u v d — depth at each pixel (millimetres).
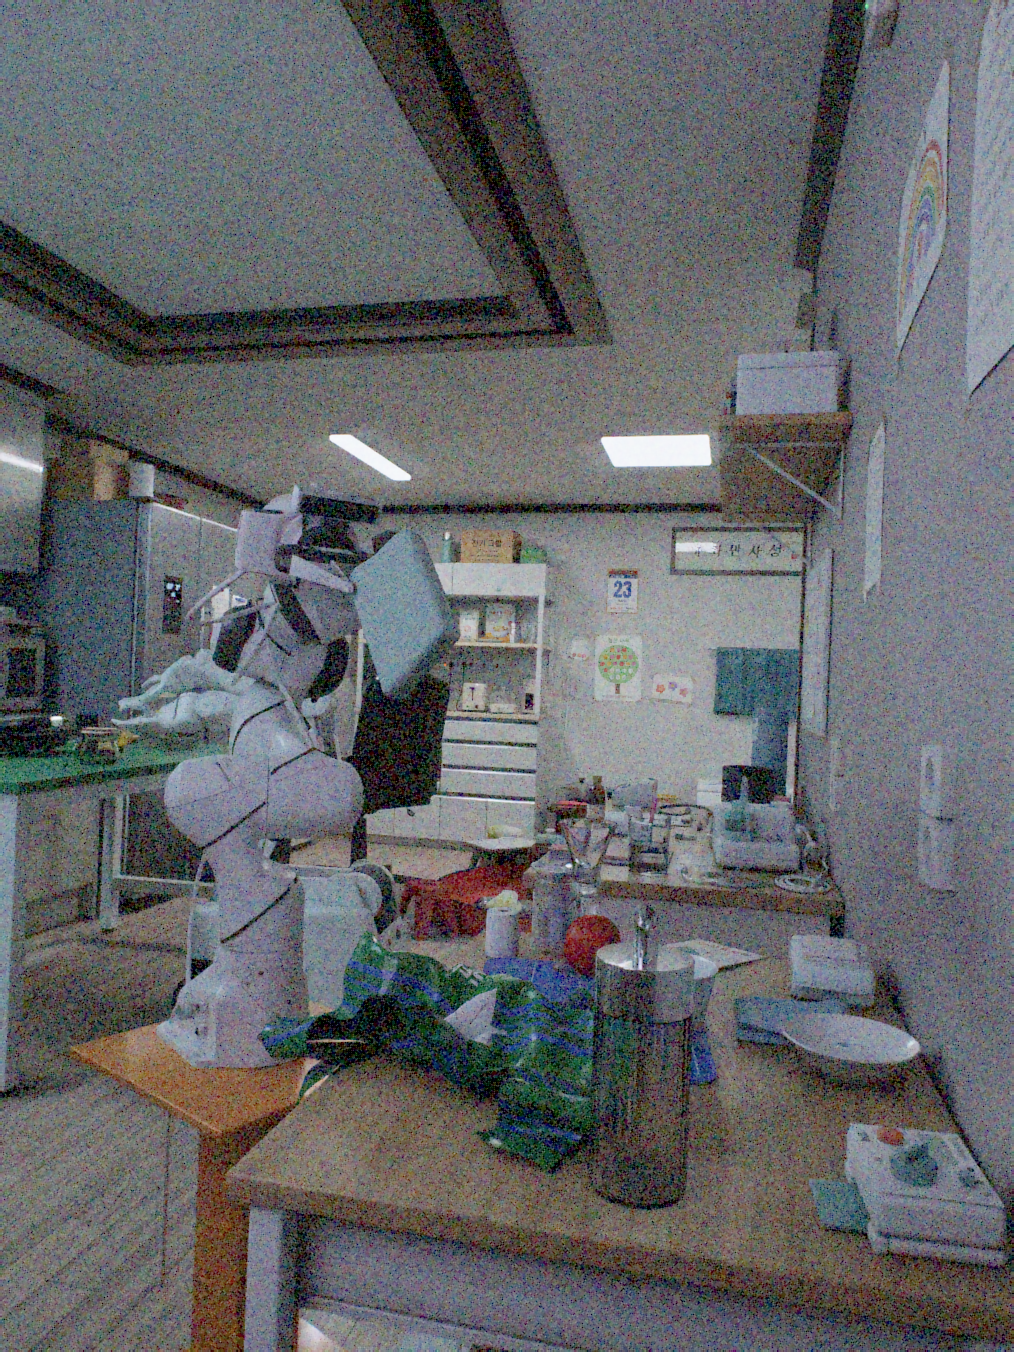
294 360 3565
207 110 2085
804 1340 544
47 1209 1822
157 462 5322
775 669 5817
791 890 1479
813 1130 679
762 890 1479
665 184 2222
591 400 3916
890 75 1287
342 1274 611
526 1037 751
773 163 2116
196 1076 1159
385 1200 567
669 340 3210
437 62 1850
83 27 1830
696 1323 558
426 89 1880
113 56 1914
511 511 6285
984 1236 521
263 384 3875
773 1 1622
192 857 4457
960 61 850
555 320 3090
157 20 1802
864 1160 572
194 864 4476
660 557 6062
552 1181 595
